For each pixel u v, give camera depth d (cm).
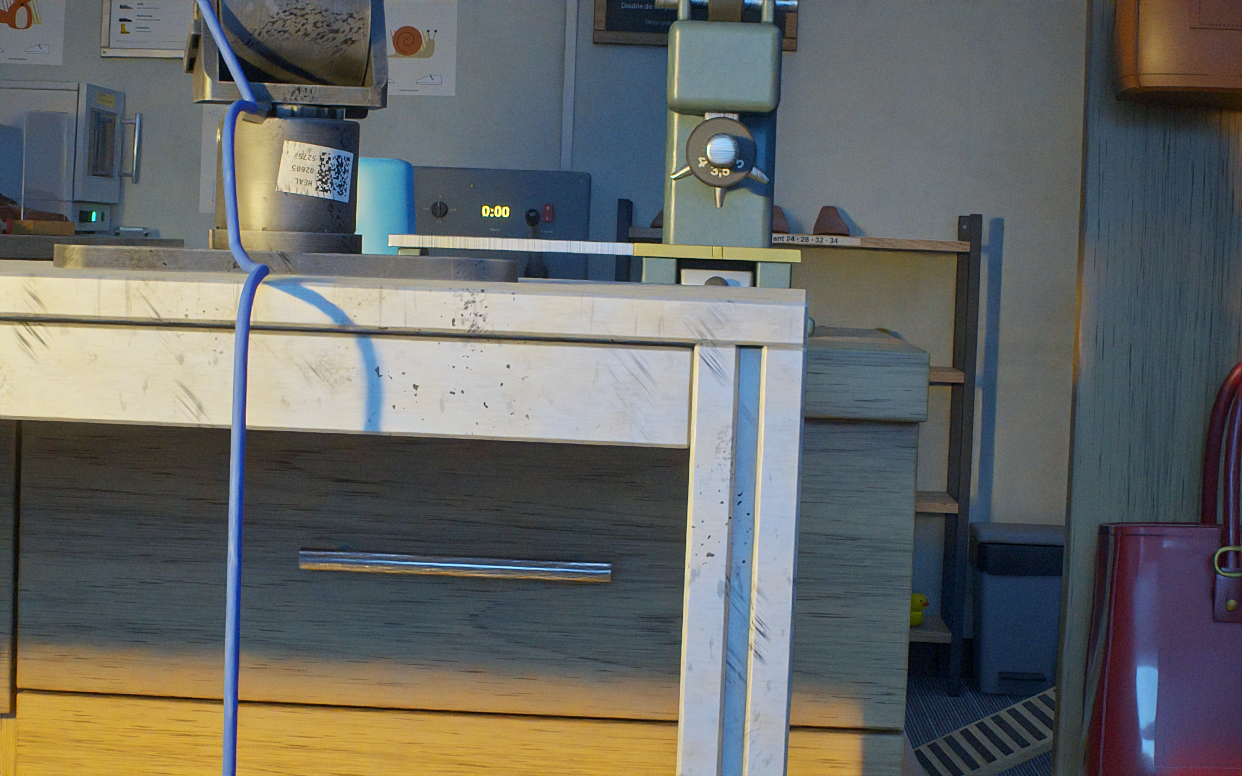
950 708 620.9
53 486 164.7
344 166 128.5
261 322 107.2
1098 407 186.2
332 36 129.1
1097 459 186.4
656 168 663.8
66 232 573.3
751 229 188.0
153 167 669.9
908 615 162.6
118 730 165.5
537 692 164.0
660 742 163.9
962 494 634.0
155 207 670.6
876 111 660.1
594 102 663.4
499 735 164.3
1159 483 186.3
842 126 660.8
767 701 106.5
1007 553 637.2
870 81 659.7
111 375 108.0
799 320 105.4
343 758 164.9
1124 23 174.1
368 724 164.7
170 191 670.1
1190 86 172.0
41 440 164.5
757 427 106.5
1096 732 177.0
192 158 669.3
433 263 128.5
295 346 107.3
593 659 163.7
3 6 668.8
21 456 164.7
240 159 127.6
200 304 107.3
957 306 658.8
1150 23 172.4
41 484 164.7
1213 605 176.1
